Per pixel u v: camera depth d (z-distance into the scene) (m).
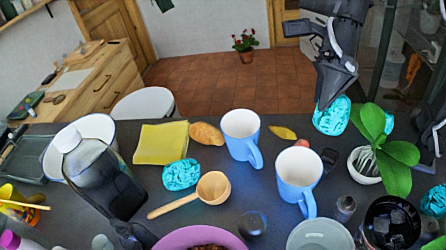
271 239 0.445
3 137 0.851
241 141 0.513
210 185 0.547
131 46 2.628
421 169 0.468
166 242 0.396
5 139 0.863
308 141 0.605
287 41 2.787
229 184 0.504
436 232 0.320
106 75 1.407
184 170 0.528
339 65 0.307
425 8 0.815
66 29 1.541
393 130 0.574
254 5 2.424
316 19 2.041
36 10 1.245
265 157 0.594
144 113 1.084
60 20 1.471
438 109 0.373
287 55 2.596
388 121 0.528
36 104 1.133
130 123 0.786
